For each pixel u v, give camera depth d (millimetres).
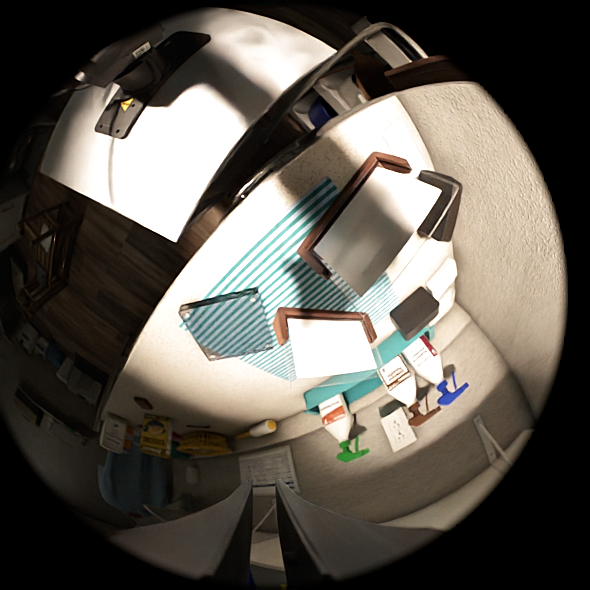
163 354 340
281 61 101
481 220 156
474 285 271
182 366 368
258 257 254
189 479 647
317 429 533
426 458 231
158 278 1200
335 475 376
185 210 211
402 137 161
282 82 125
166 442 458
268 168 292
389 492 226
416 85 87
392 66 100
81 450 901
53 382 1171
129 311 1310
